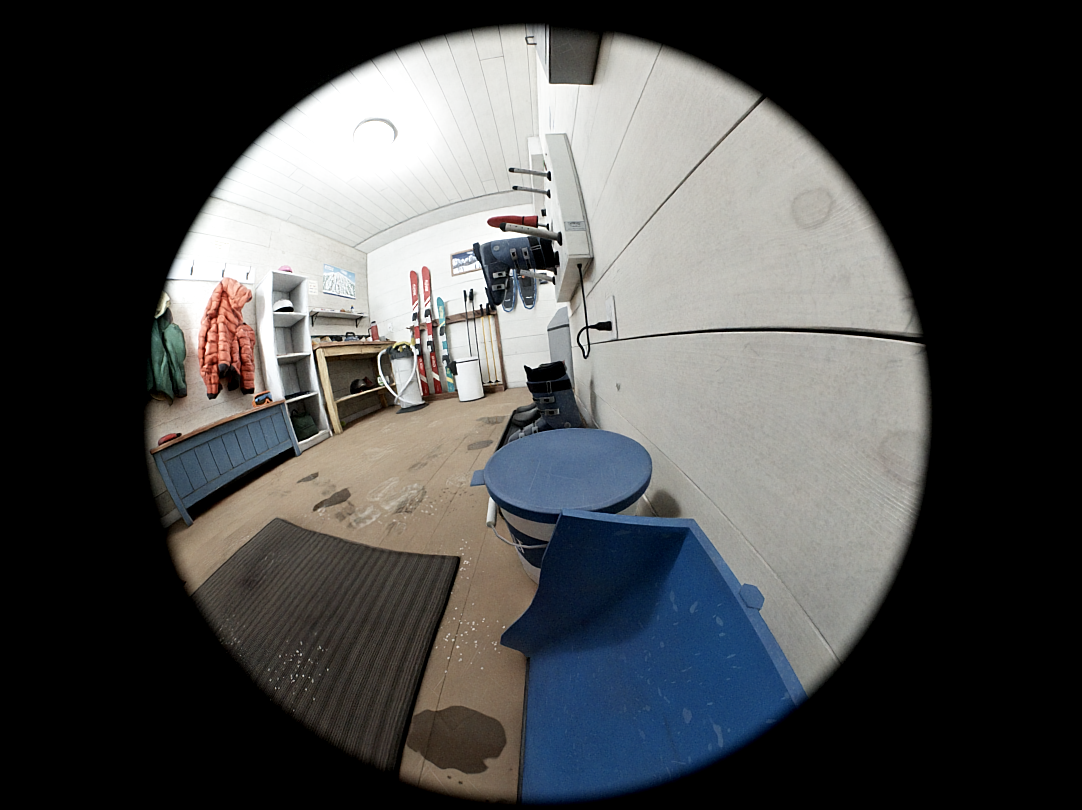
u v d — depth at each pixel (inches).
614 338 20.86
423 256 83.01
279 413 36.14
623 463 11.37
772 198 2.03
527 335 95.48
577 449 13.77
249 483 24.36
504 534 18.14
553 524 8.98
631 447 13.06
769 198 2.12
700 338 8.23
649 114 3.53
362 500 23.36
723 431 7.46
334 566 12.07
